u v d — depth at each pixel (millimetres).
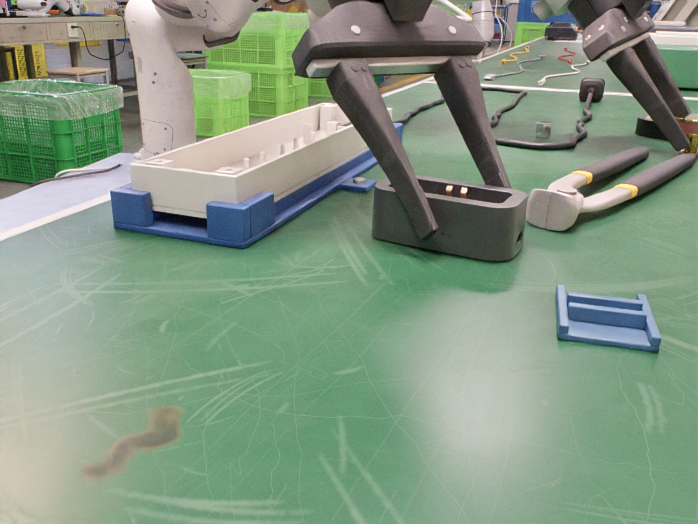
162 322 285
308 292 318
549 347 272
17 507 180
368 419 222
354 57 381
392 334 280
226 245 373
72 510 180
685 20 2368
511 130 745
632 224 430
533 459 204
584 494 190
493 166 398
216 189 374
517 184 519
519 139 695
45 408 224
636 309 292
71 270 337
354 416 224
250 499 185
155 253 362
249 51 5243
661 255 377
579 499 188
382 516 180
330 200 466
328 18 368
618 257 372
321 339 274
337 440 211
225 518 178
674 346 275
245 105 4690
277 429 216
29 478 191
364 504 184
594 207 431
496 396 237
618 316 283
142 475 194
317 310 300
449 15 419
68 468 196
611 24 589
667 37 1285
